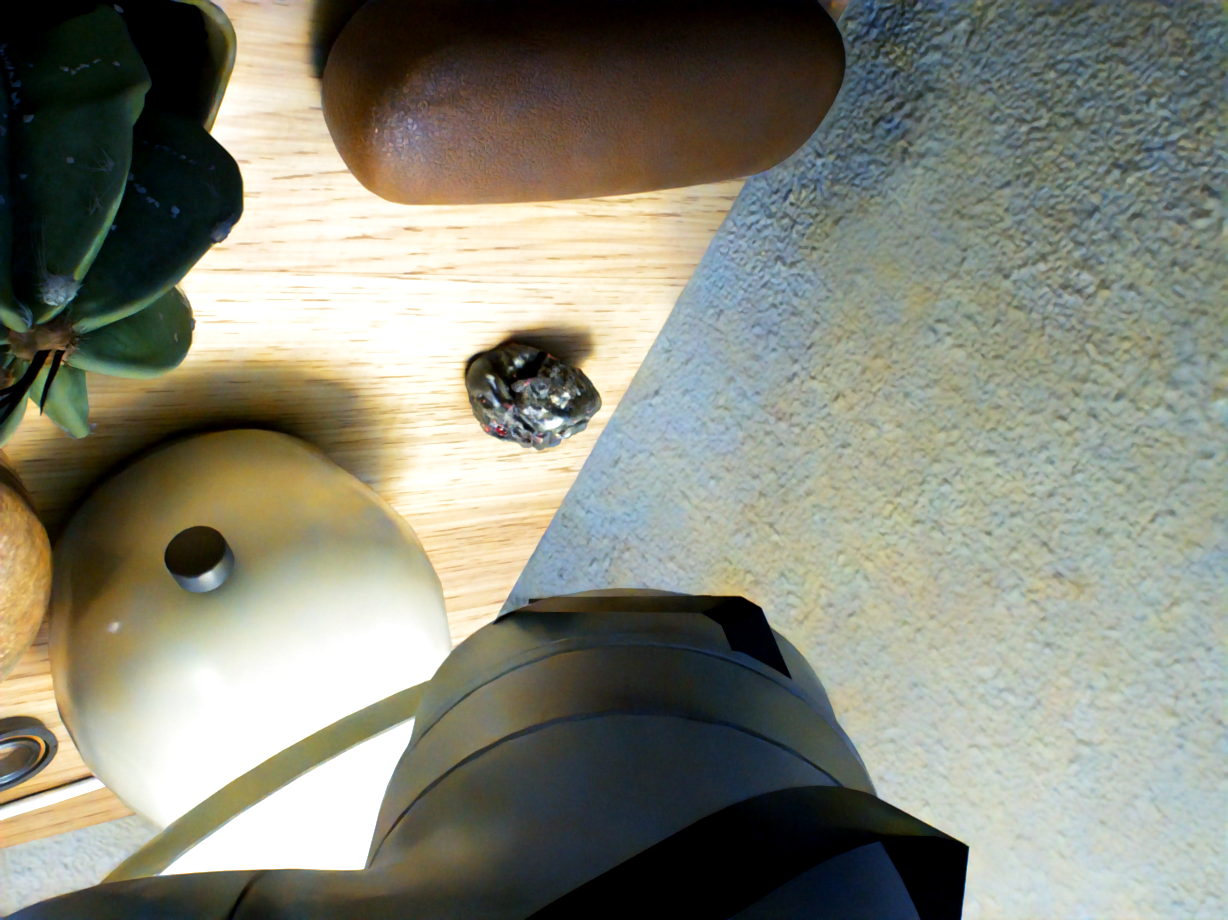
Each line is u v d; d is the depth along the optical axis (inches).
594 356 20.11
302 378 17.21
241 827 11.78
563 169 14.76
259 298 15.91
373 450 18.95
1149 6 16.96
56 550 16.55
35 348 8.80
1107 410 17.69
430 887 6.03
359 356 17.47
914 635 20.09
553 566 25.97
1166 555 17.27
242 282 15.61
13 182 8.69
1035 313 18.32
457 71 13.12
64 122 8.72
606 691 7.45
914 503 19.92
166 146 9.79
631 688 7.48
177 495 15.75
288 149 14.66
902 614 20.22
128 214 9.26
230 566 14.82
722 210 19.28
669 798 6.50
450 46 13.01
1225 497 16.69
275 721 14.75
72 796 20.68
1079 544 18.10
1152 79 16.99
